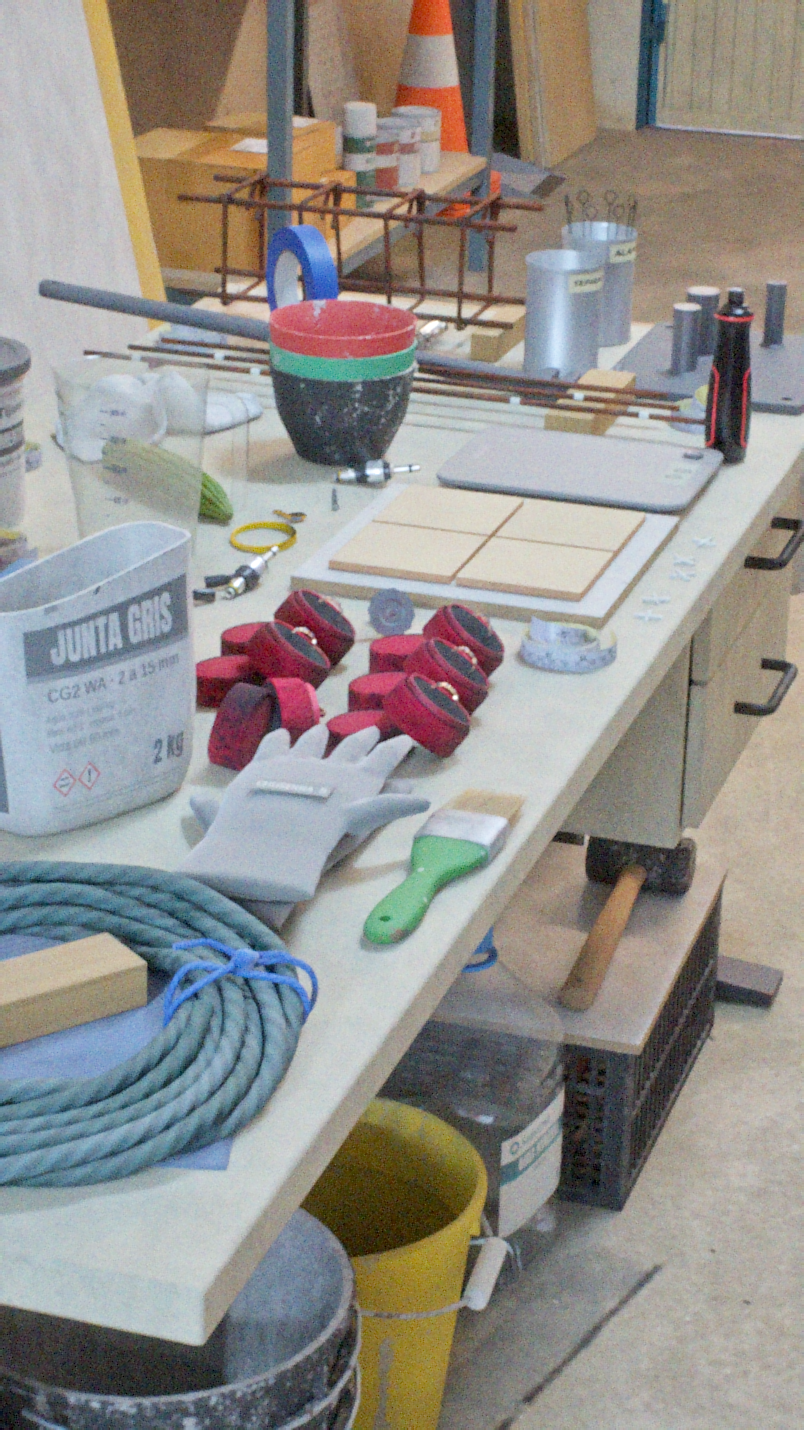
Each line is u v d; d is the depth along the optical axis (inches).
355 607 88.03
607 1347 100.40
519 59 274.99
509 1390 98.00
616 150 288.12
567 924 114.27
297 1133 59.54
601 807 103.84
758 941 129.17
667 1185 110.18
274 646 79.96
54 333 138.83
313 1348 76.86
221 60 228.55
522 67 275.17
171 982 62.95
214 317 111.52
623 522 93.50
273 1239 57.82
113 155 147.53
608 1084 106.60
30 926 66.91
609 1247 106.17
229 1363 85.55
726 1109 115.52
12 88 136.17
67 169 141.00
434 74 255.46
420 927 68.28
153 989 65.10
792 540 106.68
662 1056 112.18
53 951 64.28
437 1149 96.13
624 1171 107.84
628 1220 107.87
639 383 109.78
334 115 246.48
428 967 66.46
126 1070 59.15
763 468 101.71
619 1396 97.82
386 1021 64.02
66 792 71.83
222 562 91.51
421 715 76.45
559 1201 108.98
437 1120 96.08
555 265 112.66
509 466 98.97
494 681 82.71
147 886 66.50
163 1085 59.37
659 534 93.45
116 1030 63.32
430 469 100.81
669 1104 114.70
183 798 74.79
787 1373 99.24
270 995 62.32
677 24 293.06
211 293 117.29
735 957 127.69
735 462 102.05
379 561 89.55
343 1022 63.93
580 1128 113.49
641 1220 107.89
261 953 63.05
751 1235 107.12
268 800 70.46
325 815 69.99
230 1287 55.67
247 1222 56.46
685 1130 113.95
